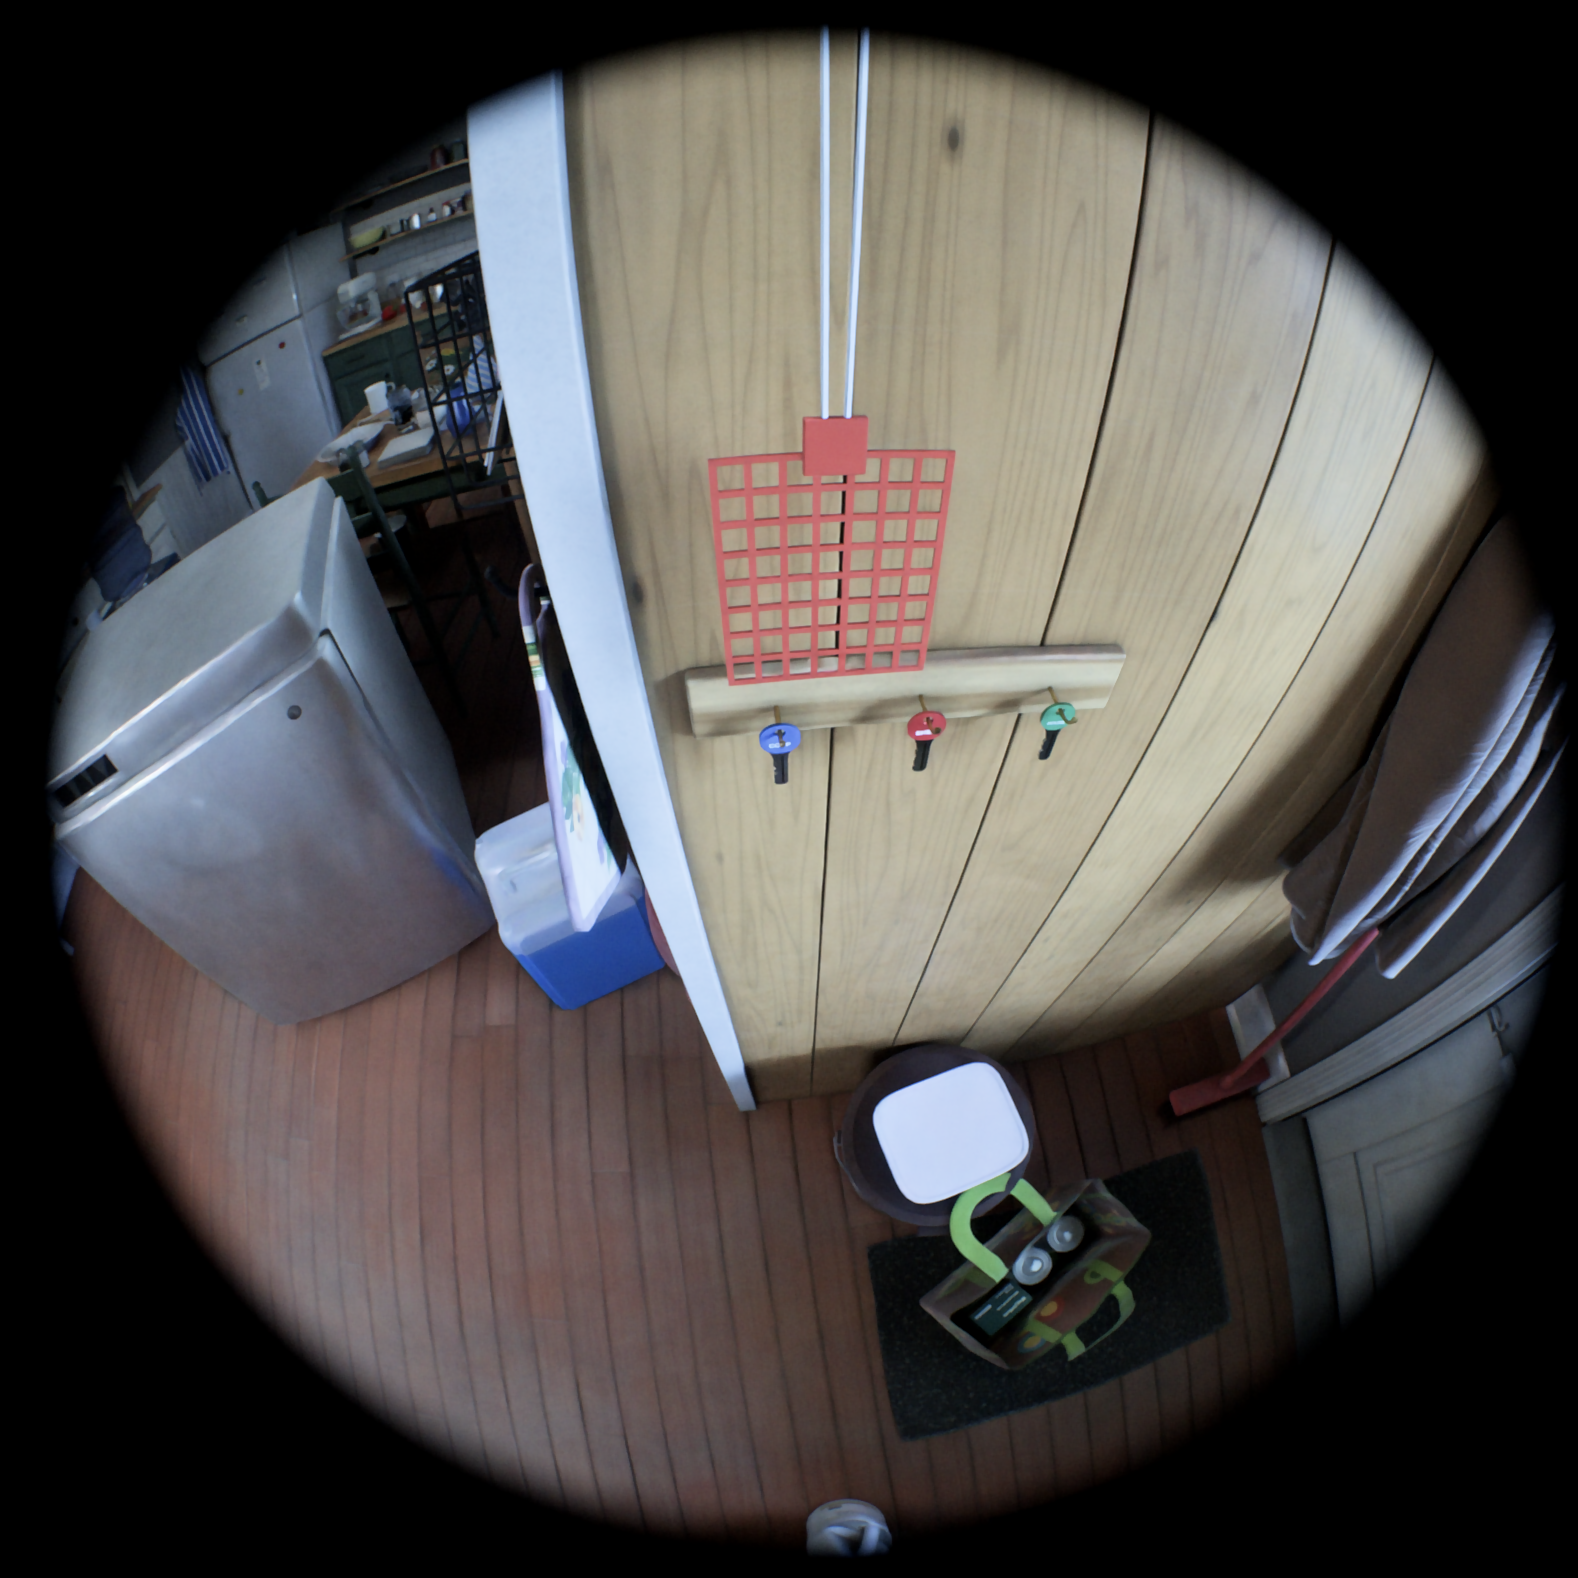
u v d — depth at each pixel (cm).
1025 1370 92.6
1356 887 53.3
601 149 15.6
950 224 20.0
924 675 39.6
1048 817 56.3
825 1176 121.3
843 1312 103.6
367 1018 134.9
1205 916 84.0
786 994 80.6
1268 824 65.0
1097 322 23.6
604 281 20.6
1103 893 70.8
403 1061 129.7
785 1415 88.9
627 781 43.0
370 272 228.7
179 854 78.8
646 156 16.3
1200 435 28.4
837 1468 80.5
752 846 53.9
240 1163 105.1
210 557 87.8
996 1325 86.2
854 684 39.6
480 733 188.2
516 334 20.4
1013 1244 95.5
